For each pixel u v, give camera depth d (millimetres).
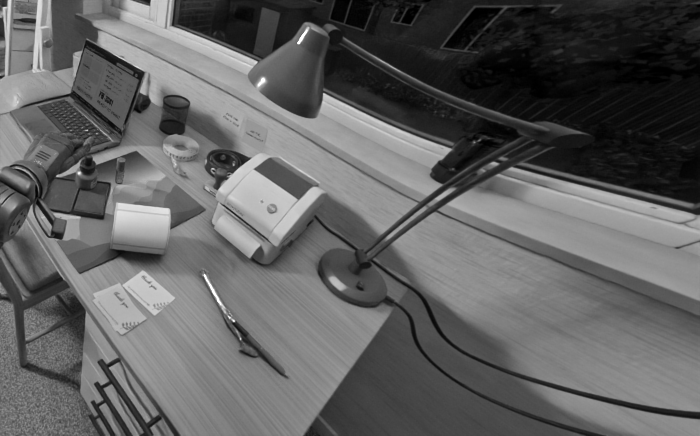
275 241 576
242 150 961
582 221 480
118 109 992
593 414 486
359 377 734
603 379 468
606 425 482
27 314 1279
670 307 415
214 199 797
